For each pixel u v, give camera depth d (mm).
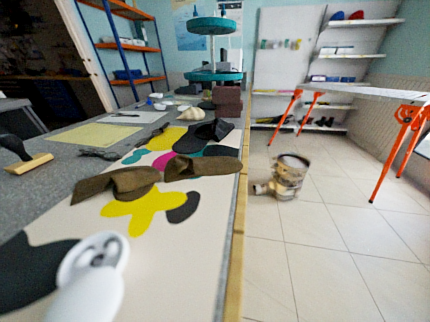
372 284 885
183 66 2785
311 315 777
